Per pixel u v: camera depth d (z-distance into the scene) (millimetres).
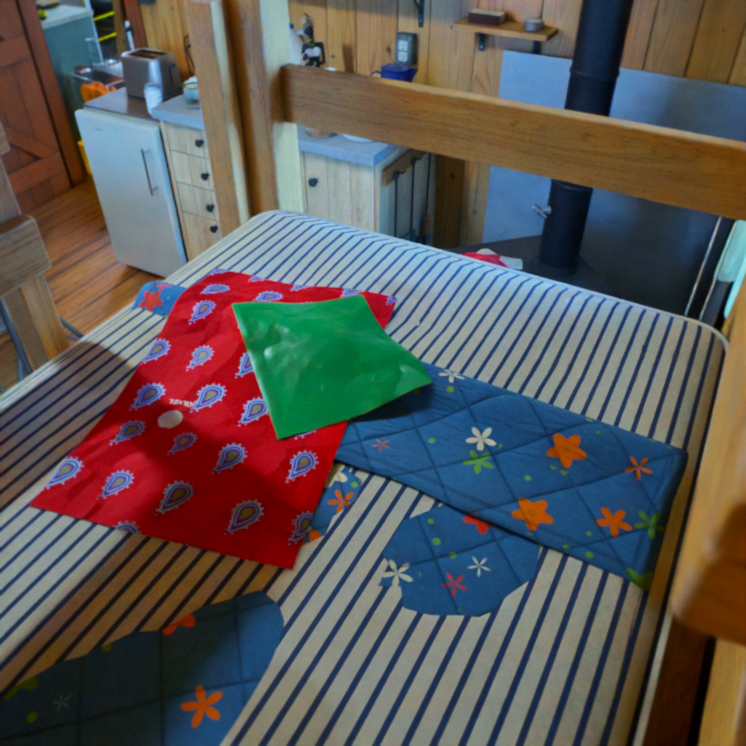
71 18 3890
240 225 1162
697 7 2019
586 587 562
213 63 989
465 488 642
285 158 1113
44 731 482
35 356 895
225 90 1016
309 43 2495
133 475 663
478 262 993
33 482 655
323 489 654
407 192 2592
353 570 582
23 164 3740
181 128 2666
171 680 510
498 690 498
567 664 512
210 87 1018
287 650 528
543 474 653
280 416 721
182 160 2768
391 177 2378
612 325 843
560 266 2127
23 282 781
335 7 2602
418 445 687
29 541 604
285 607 557
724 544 88
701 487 114
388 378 733
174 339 816
